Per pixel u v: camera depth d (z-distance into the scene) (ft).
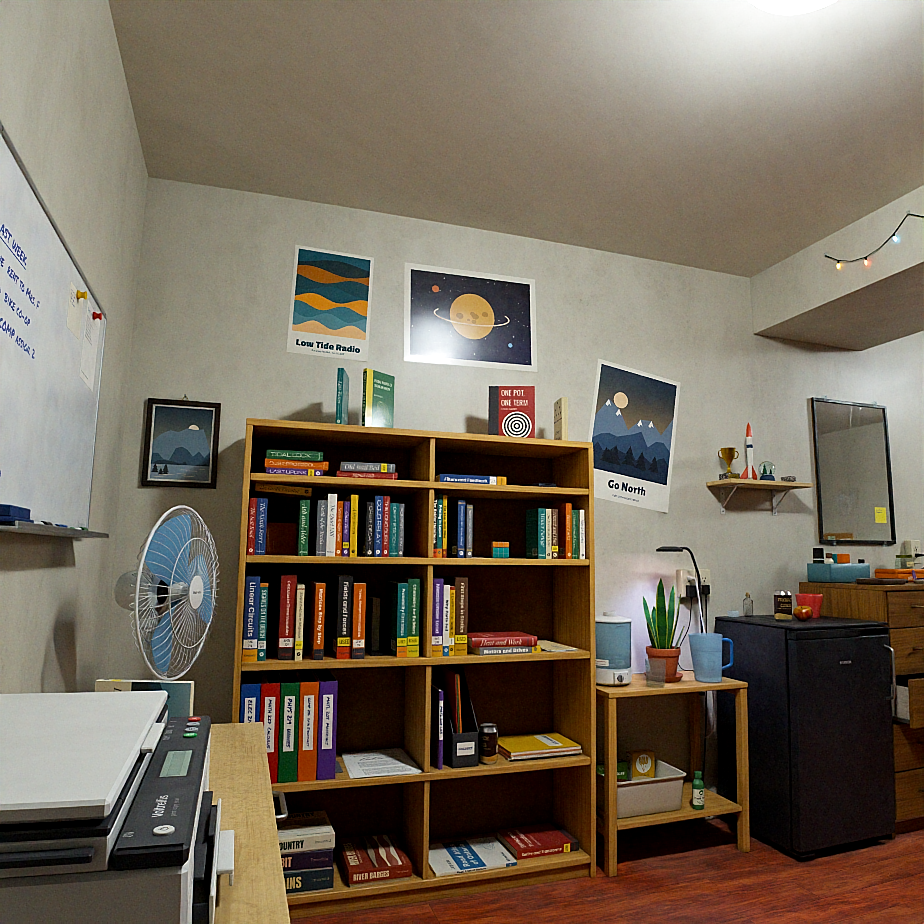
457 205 8.317
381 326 8.328
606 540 8.935
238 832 2.647
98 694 2.728
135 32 5.433
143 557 4.634
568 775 7.849
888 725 8.062
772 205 8.124
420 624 7.269
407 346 8.396
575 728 7.760
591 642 7.552
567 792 7.845
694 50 5.601
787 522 9.935
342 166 7.477
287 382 7.880
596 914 6.428
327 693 6.665
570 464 8.266
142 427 7.318
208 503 7.438
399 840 7.551
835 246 8.732
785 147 6.933
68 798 1.563
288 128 6.783
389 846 7.108
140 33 5.447
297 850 6.381
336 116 6.592
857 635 8.069
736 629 8.734
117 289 6.433
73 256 4.593
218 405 7.550
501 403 8.021
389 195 8.095
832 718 7.797
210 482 7.445
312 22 5.364
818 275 8.997
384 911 6.456
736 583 9.508
